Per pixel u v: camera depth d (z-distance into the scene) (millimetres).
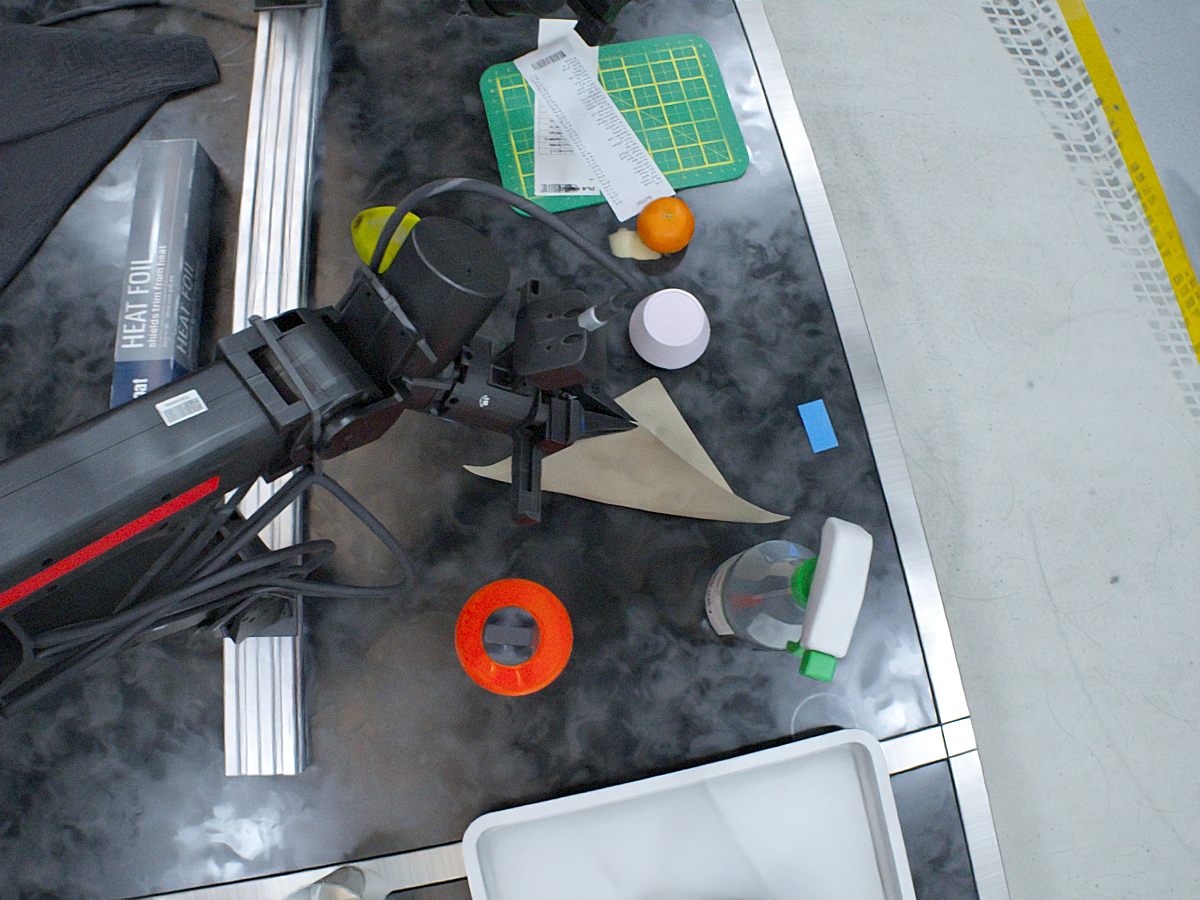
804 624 519
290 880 699
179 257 744
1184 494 1684
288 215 788
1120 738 1578
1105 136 1842
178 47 822
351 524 762
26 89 818
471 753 730
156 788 707
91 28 846
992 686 1584
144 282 738
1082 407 1706
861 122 1802
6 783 698
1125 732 1581
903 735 755
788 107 870
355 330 484
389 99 846
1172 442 1704
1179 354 1745
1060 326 1738
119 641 425
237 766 687
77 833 694
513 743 734
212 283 798
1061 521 1655
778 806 732
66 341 778
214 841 701
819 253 839
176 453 395
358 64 852
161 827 700
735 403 804
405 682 738
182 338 746
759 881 719
